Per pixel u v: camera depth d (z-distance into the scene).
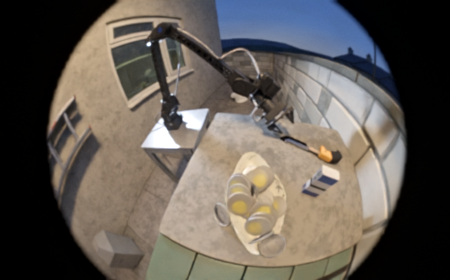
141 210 0.909
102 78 0.413
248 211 0.204
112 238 0.337
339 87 0.327
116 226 0.575
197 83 2.106
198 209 0.248
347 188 0.197
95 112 0.456
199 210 0.246
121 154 0.828
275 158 0.331
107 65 0.399
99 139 0.547
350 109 0.275
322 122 0.560
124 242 0.444
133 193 0.964
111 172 0.690
